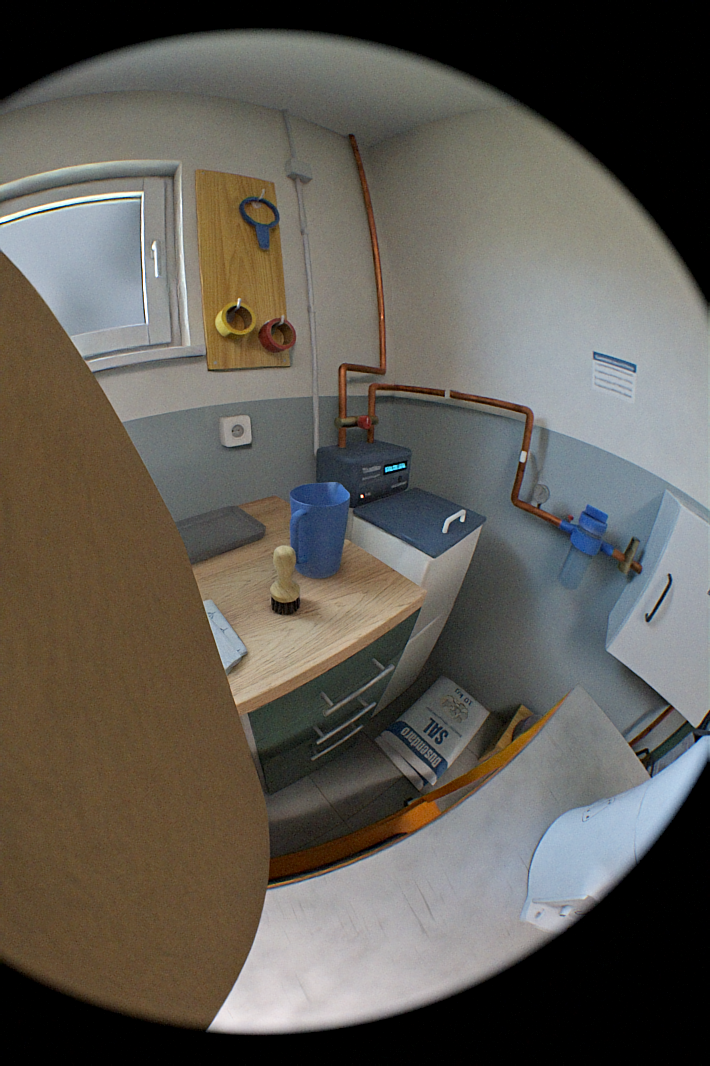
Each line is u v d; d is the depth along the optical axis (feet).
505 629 2.707
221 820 0.176
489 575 2.864
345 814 2.204
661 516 0.696
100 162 0.738
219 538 2.404
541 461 1.949
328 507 1.578
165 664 0.206
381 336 2.815
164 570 0.309
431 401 2.975
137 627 0.183
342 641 1.394
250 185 1.406
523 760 0.554
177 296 2.051
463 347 2.283
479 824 0.420
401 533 2.153
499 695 2.789
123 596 0.176
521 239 0.939
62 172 0.654
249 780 0.321
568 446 1.614
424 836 0.464
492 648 2.913
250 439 2.645
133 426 2.202
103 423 0.253
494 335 1.885
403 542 2.154
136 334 2.013
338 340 2.720
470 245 1.474
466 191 0.975
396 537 2.229
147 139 0.717
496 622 2.833
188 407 2.359
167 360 2.088
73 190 0.908
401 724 2.700
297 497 1.885
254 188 1.440
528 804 0.384
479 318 1.933
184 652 0.262
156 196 1.322
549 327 1.292
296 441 3.039
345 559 2.031
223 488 2.866
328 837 1.966
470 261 1.609
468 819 0.457
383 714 3.379
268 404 2.703
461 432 2.755
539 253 0.885
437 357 2.640
